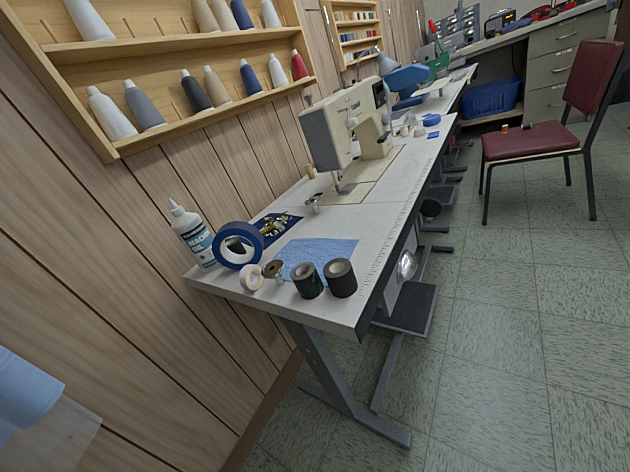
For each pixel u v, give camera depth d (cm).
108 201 58.6
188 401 75.3
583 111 112.4
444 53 185.9
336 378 76.8
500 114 255.0
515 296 109.4
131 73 60.6
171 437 71.6
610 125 201.1
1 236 46.2
